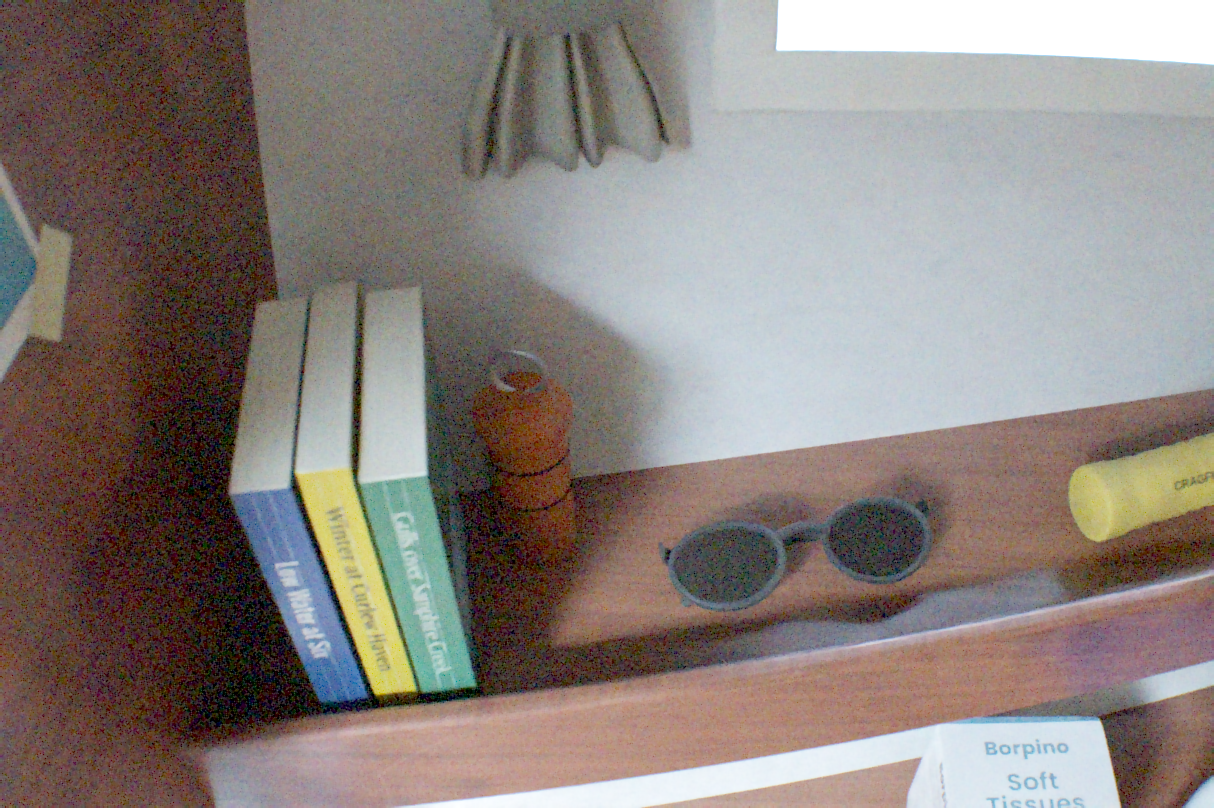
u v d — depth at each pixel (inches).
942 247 21.98
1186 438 23.55
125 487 15.25
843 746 30.66
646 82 18.66
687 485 23.24
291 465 14.65
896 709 18.96
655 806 30.74
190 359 17.19
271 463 14.66
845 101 20.00
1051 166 21.41
